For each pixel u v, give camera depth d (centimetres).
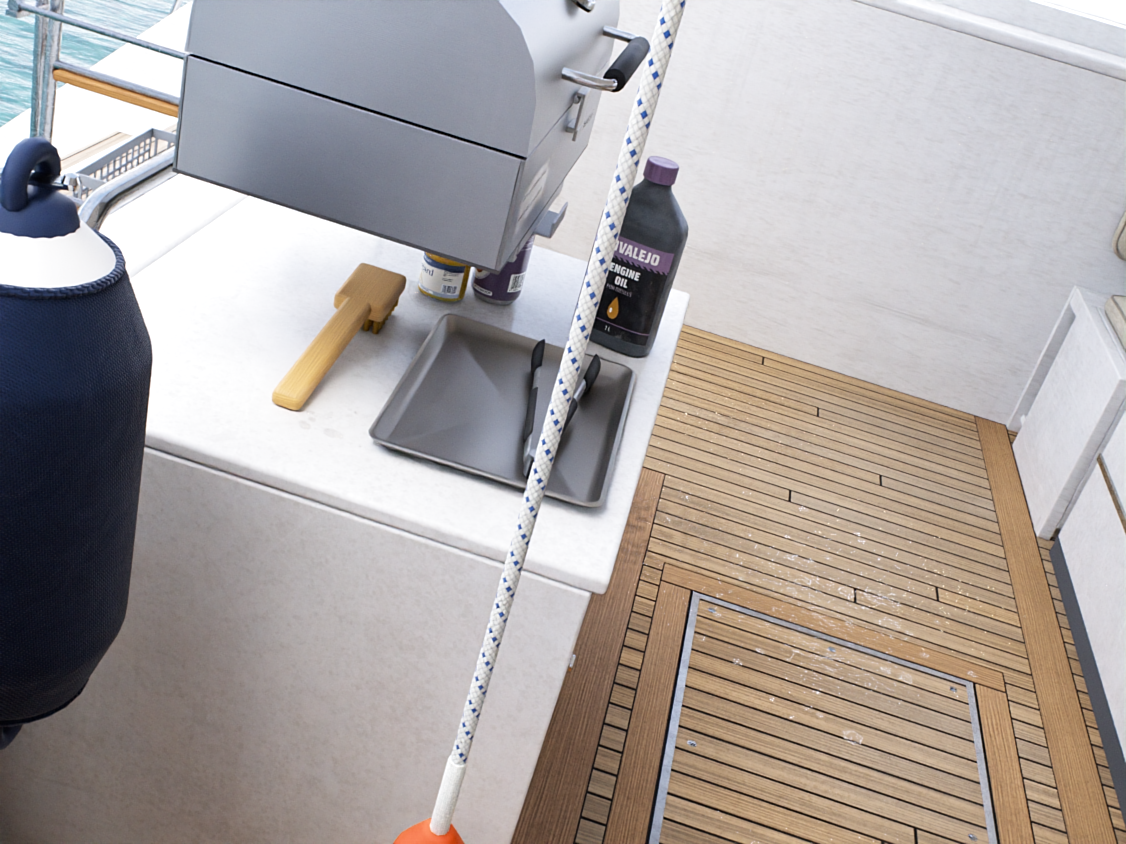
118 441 93.6
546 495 123.3
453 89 109.8
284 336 139.3
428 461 124.5
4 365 85.7
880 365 326.9
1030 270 308.9
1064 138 294.1
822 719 205.9
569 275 174.7
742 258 321.5
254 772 134.0
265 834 137.8
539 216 136.3
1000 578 259.1
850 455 290.5
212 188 169.9
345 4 108.4
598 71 144.6
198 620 126.2
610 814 176.4
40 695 102.0
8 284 85.1
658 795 181.8
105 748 136.8
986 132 296.8
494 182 112.7
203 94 114.4
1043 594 257.9
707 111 307.1
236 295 144.9
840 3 290.6
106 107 427.6
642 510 247.6
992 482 296.6
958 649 233.1
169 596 125.6
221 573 123.0
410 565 118.2
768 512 259.0
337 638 123.7
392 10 107.8
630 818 176.7
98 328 89.0
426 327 149.9
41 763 139.8
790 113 303.5
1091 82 287.7
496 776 127.6
